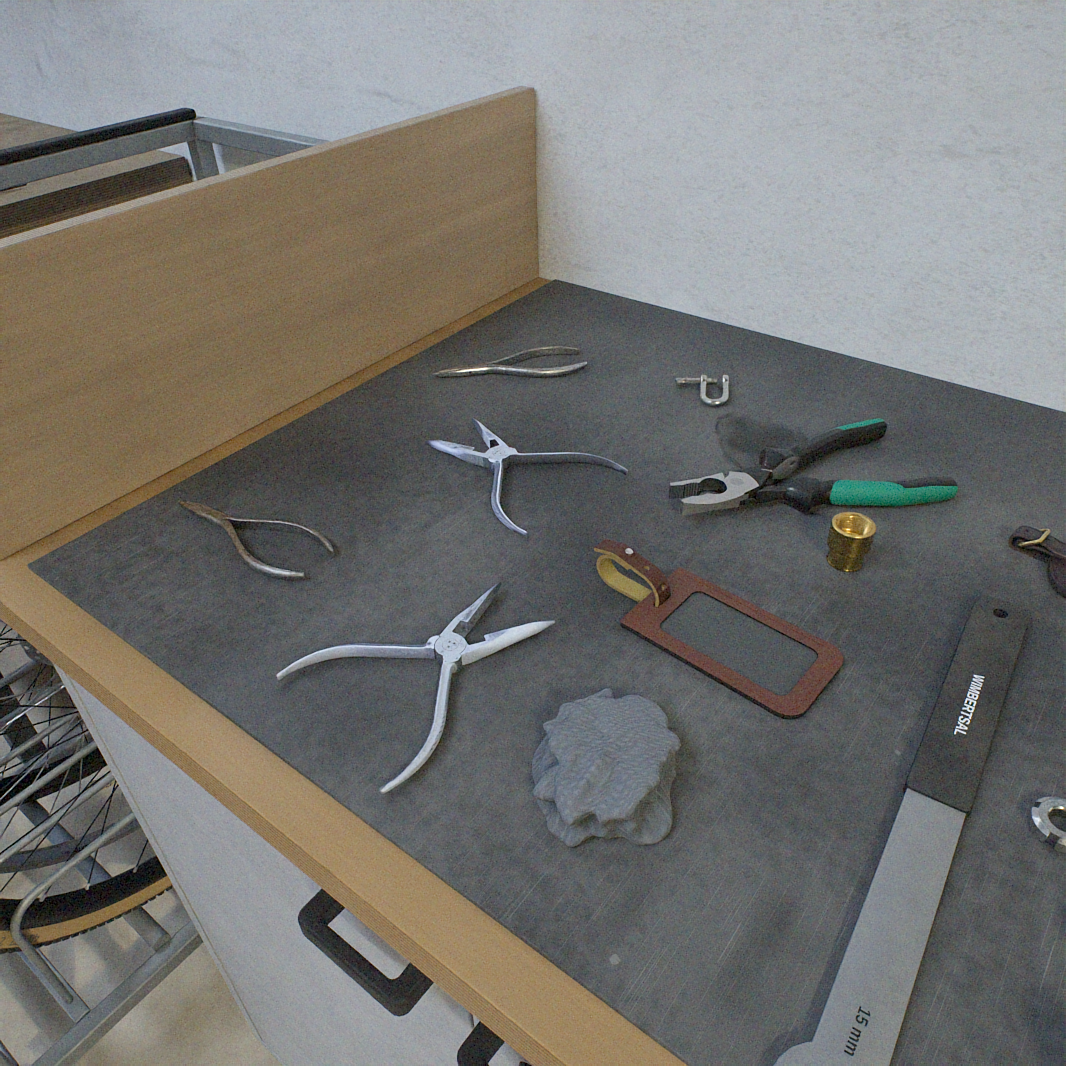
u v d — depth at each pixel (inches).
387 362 31.99
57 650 20.69
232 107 45.25
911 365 29.94
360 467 26.14
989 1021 13.28
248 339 27.08
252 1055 43.68
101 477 24.77
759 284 31.91
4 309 21.08
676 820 16.22
